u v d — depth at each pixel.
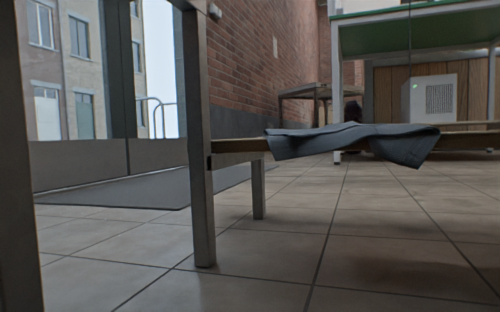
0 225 0.179
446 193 0.887
